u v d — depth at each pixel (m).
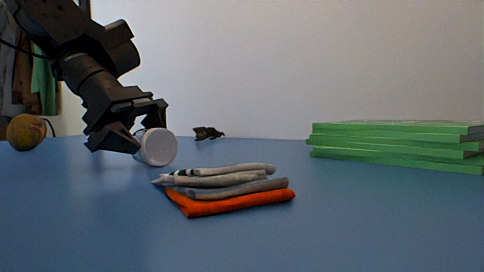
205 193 0.237
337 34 0.699
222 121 0.887
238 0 0.817
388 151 0.408
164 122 0.486
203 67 0.900
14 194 0.301
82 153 0.601
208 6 0.867
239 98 0.849
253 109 0.831
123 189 0.311
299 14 0.738
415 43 0.624
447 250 0.165
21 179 0.370
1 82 2.167
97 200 0.274
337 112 0.719
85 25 0.412
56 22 0.389
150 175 0.377
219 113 0.889
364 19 0.667
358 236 0.185
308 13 0.727
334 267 0.149
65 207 0.255
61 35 0.395
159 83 0.996
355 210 0.232
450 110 0.607
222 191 0.244
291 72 0.765
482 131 0.372
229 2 0.831
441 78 0.608
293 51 0.756
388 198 0.260
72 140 0.903
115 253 0.169
